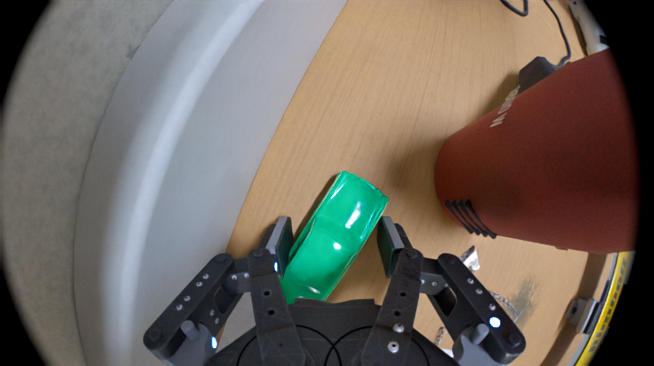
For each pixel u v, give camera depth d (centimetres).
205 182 9.4
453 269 7.8
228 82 7.8
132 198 6.1
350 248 11.7
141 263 6.5
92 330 6.0
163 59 6.4
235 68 7.8
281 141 15.6
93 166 6.5
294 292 12.5
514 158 6.1
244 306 14.8
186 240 9.4
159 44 6.6
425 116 14.8
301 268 11.7
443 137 14.6
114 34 5.5
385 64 15.4
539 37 14.1
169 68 6.3
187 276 10.4
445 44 15.1
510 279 13.1
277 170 15.4
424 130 14.7
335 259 11.5
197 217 9.7
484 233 10.4
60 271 5.8
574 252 12.1
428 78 15.0
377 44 15.5
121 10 5.0
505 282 13.1
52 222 5.3
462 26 15.1
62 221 5.9
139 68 6.6
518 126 5.9
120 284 5.9
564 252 12.4
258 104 11.1
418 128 14.8
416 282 6.9
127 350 6.0
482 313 5.4
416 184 14.5
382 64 15.4
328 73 15.7
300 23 10.7
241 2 6.3
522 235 7.0
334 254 11.5
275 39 9.3
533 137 5.0
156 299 7.9
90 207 6.3
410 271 8.2
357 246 12.1
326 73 15.7
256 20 7.2
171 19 6.7
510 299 12.9
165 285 8.5
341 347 5.4
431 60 15.1
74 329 6.2
